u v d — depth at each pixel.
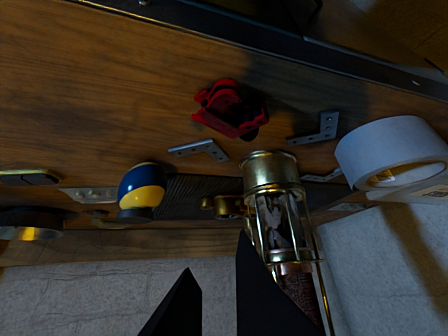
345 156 0.241
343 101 0.196
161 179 0.236
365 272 0.544
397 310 0.464
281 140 0.243
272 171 0.239
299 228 0.211
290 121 0.215
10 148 0.217
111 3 0.122
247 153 0.262
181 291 0.061
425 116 0.225
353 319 0.545
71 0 0.114
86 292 0.440
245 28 0.163
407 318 0.446
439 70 0.414
